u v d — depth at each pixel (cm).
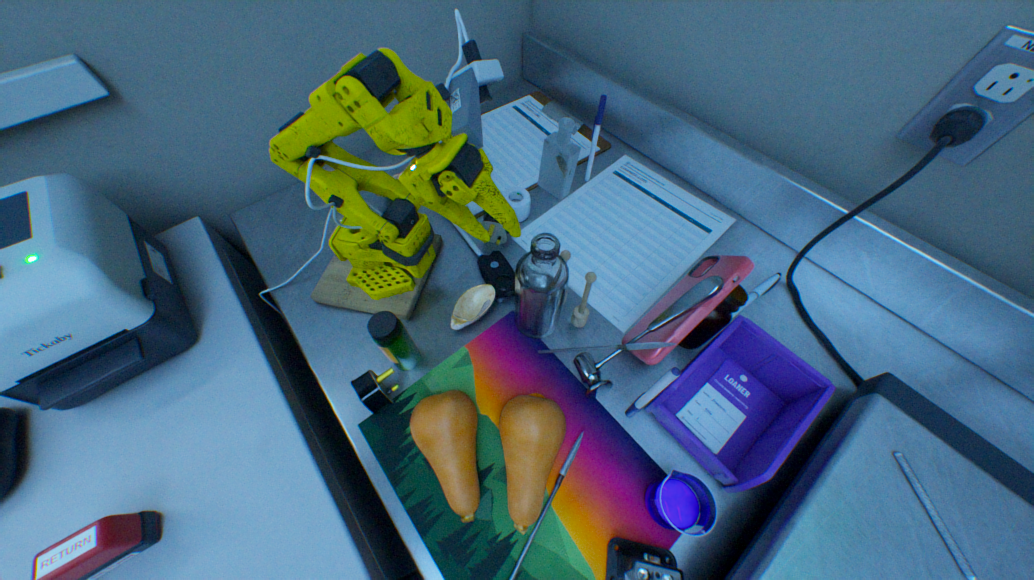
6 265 32.2
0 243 33.4
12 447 36.7
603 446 39.4
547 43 69.5
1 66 37.6
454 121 29.7
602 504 36.5
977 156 38.0
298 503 35.1
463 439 35.1
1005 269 41.2
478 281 51.1
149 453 37.7
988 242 41.1
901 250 43.3
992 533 28.3
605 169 63.2
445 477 34.4
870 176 46.1
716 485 37.4
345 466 44.2
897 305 46.8
